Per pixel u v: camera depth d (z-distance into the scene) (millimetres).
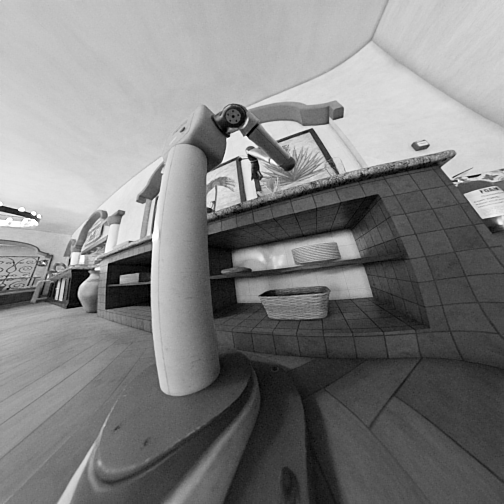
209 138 464
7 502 195
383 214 524
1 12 1055
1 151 1791
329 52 1214
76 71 1192
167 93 1409
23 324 1103
